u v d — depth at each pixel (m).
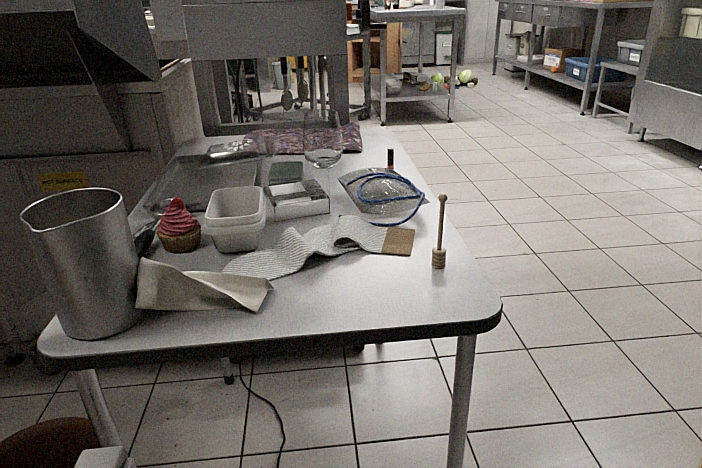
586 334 1.654
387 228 0.786
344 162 1.098
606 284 1.919
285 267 0.686
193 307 0.610
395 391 1.450
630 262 2.061
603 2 3.845
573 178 2.943
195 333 0.567
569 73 4.634
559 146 3.511
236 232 0.703
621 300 1.821
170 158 1.279
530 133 3.832
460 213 2.550
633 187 2.788
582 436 1.289
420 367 1.537
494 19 6.940
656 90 3.217
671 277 1.949
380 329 0.565
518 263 2.082
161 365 1.586
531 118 4.243
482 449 1.261
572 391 1.429
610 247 2.182
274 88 5.898
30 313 1.866
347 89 1.371
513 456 1.240
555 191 2.773
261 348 0.558
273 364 1.570
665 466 1.201
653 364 1.517
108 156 1.243
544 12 4.752
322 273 0.676
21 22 0.973
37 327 1.786
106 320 0.554
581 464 1.213
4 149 1.230
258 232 0.725
